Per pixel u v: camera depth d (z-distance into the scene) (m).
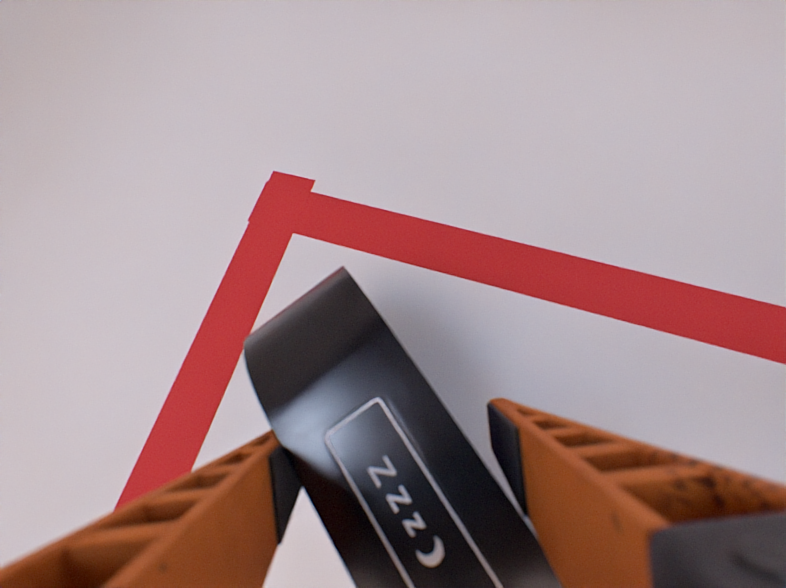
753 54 0.199
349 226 0.186
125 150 0.214
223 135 0.211
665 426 0.147
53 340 0.180
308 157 0.202
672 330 0.158
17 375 0.176
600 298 0.165
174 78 0.228
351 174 0.196
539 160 0.189
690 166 0.182
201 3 0.248
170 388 0.168
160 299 0.182
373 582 0.080
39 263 0.194
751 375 0.150
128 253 0.192
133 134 0.217
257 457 0.080
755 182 0.176
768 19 0.206
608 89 0.200
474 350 0.162
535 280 0.170
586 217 0.178
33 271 0.193
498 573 0.078
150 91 0.227
